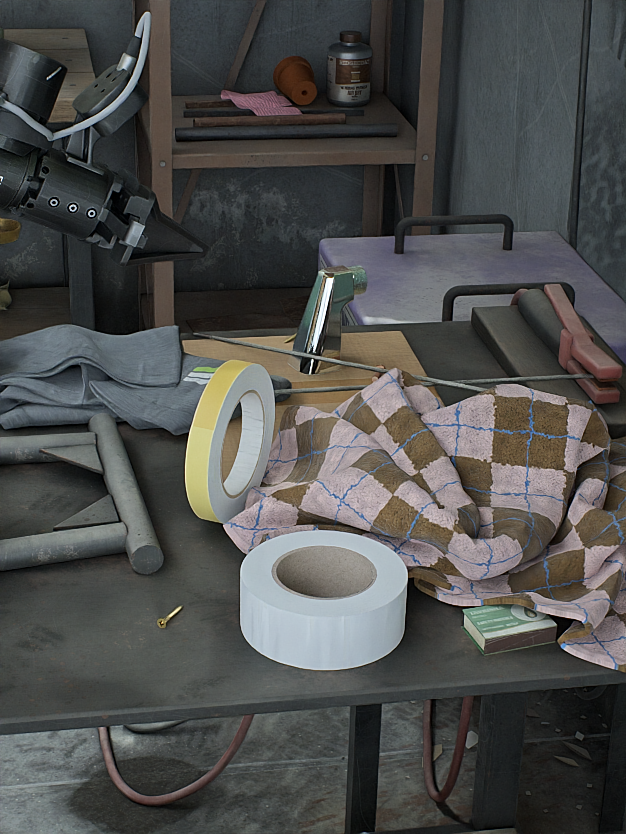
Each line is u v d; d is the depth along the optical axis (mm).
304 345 1424
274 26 3116
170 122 2703
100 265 3262
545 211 2349
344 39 3024
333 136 2854
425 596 1099
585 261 1973
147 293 2966
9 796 2033
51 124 2582
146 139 2874
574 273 1928
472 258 1967
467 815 2024
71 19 3042
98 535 1122
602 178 2108
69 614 1066
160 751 2125
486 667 1023
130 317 3322
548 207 2335
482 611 1058
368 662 1022
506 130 2520
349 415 1204
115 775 2059
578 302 1840
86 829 1980
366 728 1865
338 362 1390
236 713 985
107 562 1128
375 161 2801
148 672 1007
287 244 3315
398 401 1179
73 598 1084
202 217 3257
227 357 1455
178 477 1248
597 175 2126
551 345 1423
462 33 2743
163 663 1017
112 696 983
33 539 1110
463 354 1488
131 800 2028
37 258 3232
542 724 2203
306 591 1088
